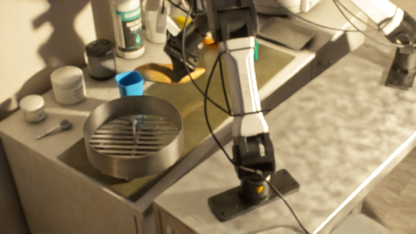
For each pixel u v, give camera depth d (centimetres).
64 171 150.0
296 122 153.2
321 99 160.2
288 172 138.2
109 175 142.4
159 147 149.4
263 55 183.5
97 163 142.5
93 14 179.7
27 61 165.7
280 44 188.5
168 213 131.9
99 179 144.8
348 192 134.3
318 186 136.0
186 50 157.0
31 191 171.7
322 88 163.8
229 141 163.9
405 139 147.2
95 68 173.3
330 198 133.1
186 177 139.3
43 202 170.6
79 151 152.6
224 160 143.3
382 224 247.4
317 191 134.8
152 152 148.1
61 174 154.3
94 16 180.4
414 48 160.9
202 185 137.2
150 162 139.6
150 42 191.5
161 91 170.9
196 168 141.4
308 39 186.5
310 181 137.2
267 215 129.8
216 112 163.0
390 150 144.4
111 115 157.0
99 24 183.4
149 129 154.9
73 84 164.5
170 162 143.8
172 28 155.6
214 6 124.8
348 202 133.3
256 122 125.8
